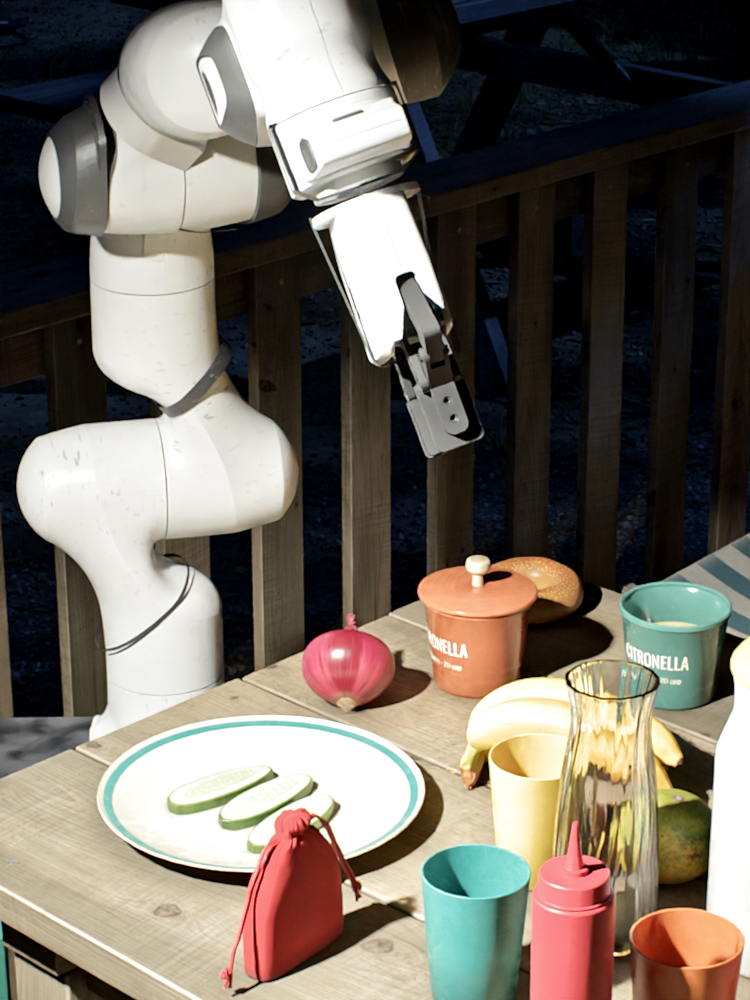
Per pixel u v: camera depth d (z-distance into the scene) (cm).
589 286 347.5
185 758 211.5
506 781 190.2
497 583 224.4
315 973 183.0
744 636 337.4
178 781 208.7
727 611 221.8
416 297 164.3
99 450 230.2
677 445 371.2
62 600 292.4
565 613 238.0
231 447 230.9
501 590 223.1
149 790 206.6
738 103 362.9
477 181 322.1
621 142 341.1
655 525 372.3
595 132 346.4
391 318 164.6
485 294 523.2
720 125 355.4
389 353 165.9
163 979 182.4
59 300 276.8
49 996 202.9
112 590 234.6
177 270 223.1
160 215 212.7
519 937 176.6
